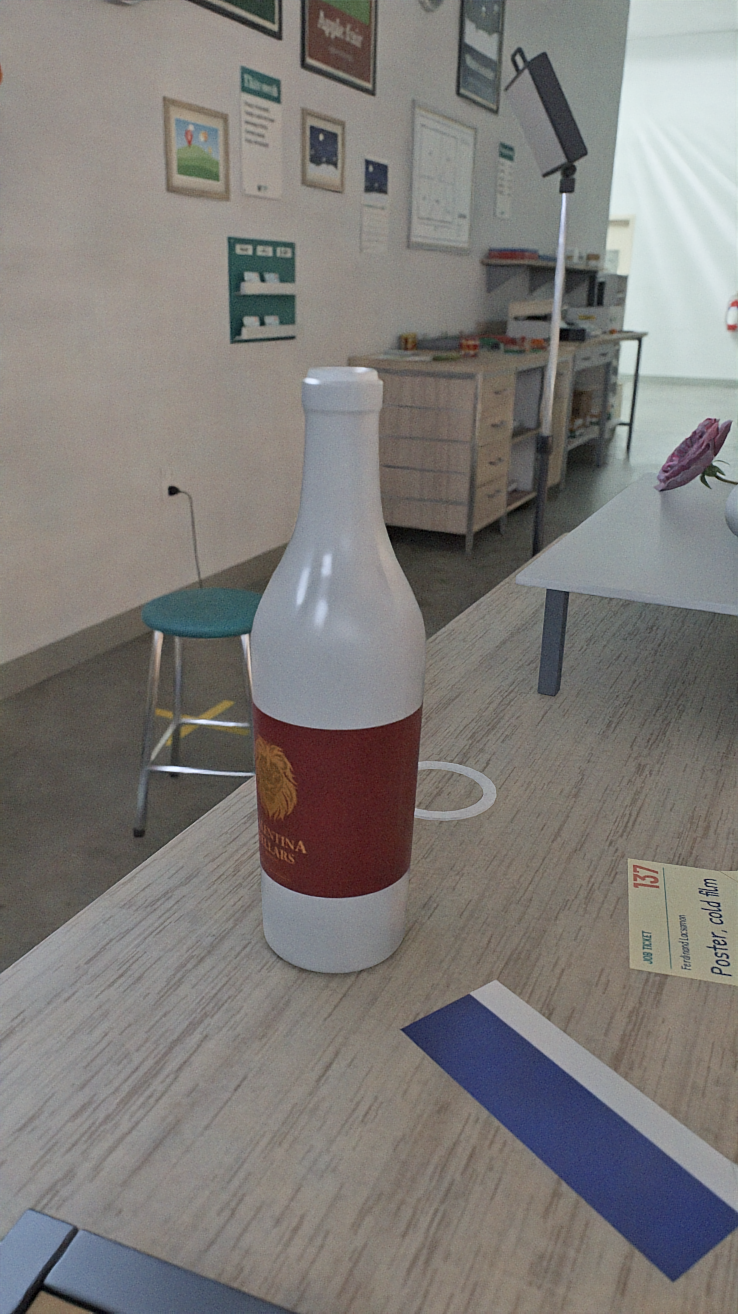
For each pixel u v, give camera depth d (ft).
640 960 1.639
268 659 1.429
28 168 9.051
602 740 2.440
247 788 2.177
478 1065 1.410
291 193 13.117
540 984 1.580
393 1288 1.096
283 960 1.625
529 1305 1.081
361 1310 1.072
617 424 26.437
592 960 1.639
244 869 1.875
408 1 15.181
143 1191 1.208
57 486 10.086
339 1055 1.427
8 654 9.864
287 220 13.141
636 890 1.830
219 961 1.620
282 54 12.388
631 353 45.297
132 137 10.212
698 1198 1.210
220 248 11.905
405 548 15.860
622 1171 1.245
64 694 10.026
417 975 1.595
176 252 11.169
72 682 10.329
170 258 11.092
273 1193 1.208
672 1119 1.325
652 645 3.101
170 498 11.814
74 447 10.214
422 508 15.578
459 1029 1.478
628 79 41.956
